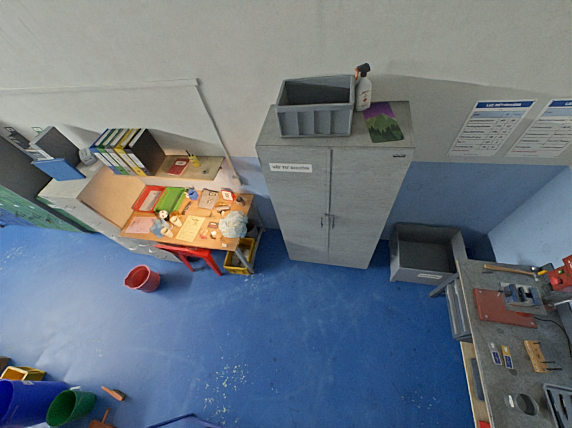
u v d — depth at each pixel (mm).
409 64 1278
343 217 1852
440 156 1729
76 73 1732
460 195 2019
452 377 2069
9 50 1678
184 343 2547
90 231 3612
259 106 1670
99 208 2341
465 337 1784
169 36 1393
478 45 1154
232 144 2031
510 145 1554
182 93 1702
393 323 2366
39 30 1514
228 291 2799
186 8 1258
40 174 2954
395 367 2167
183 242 2373
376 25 1165
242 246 3096
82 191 2174
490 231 2347
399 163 1298
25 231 3866
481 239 2481
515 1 1007
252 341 2461
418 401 2014
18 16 1465
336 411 2055
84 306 2963
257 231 3102
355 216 1809
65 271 3304
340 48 1277
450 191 2002
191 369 2399
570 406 1312
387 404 2032
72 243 3574
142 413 2252
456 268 2346
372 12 1127
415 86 1364
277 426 2057
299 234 2238
